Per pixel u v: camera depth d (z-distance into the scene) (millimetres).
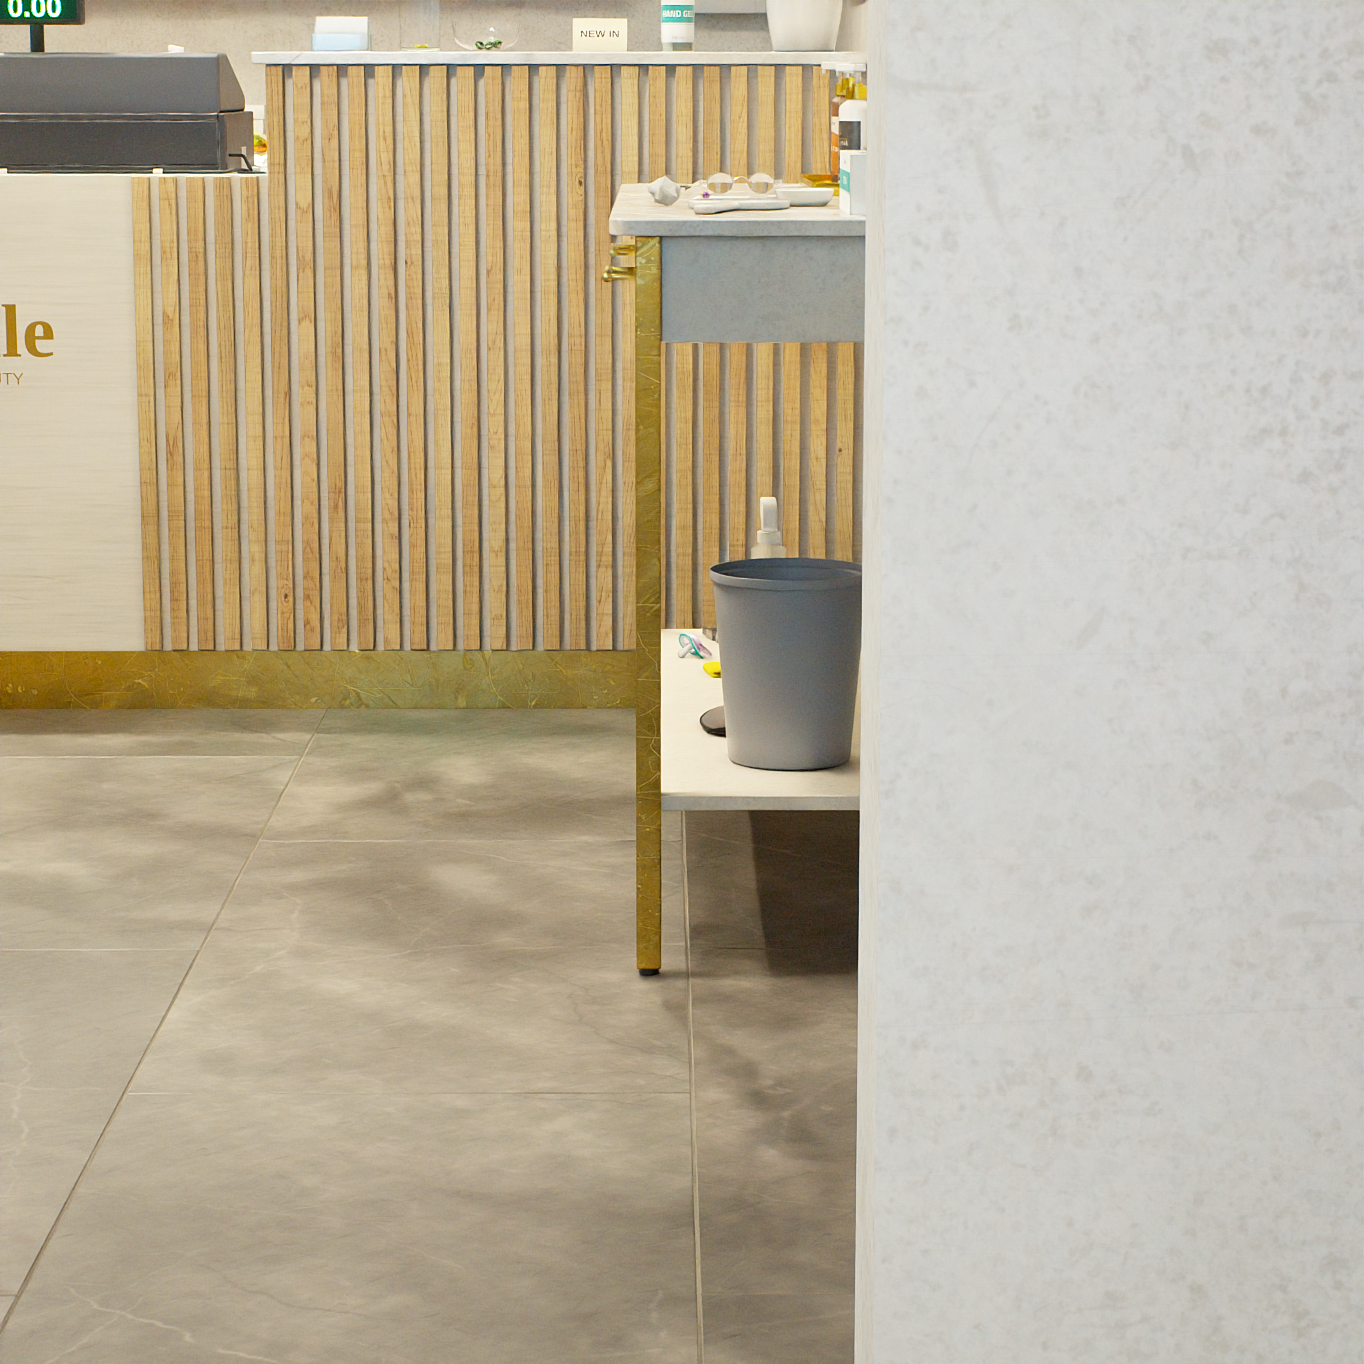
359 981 4006
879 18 1286
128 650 5722
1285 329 1261
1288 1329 1331
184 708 5737
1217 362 1263
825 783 4064
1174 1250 1325
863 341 3902
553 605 5694
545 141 5556
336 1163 3334
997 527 1273
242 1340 2866
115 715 5679
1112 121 1247
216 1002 3915
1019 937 1302
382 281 5596
